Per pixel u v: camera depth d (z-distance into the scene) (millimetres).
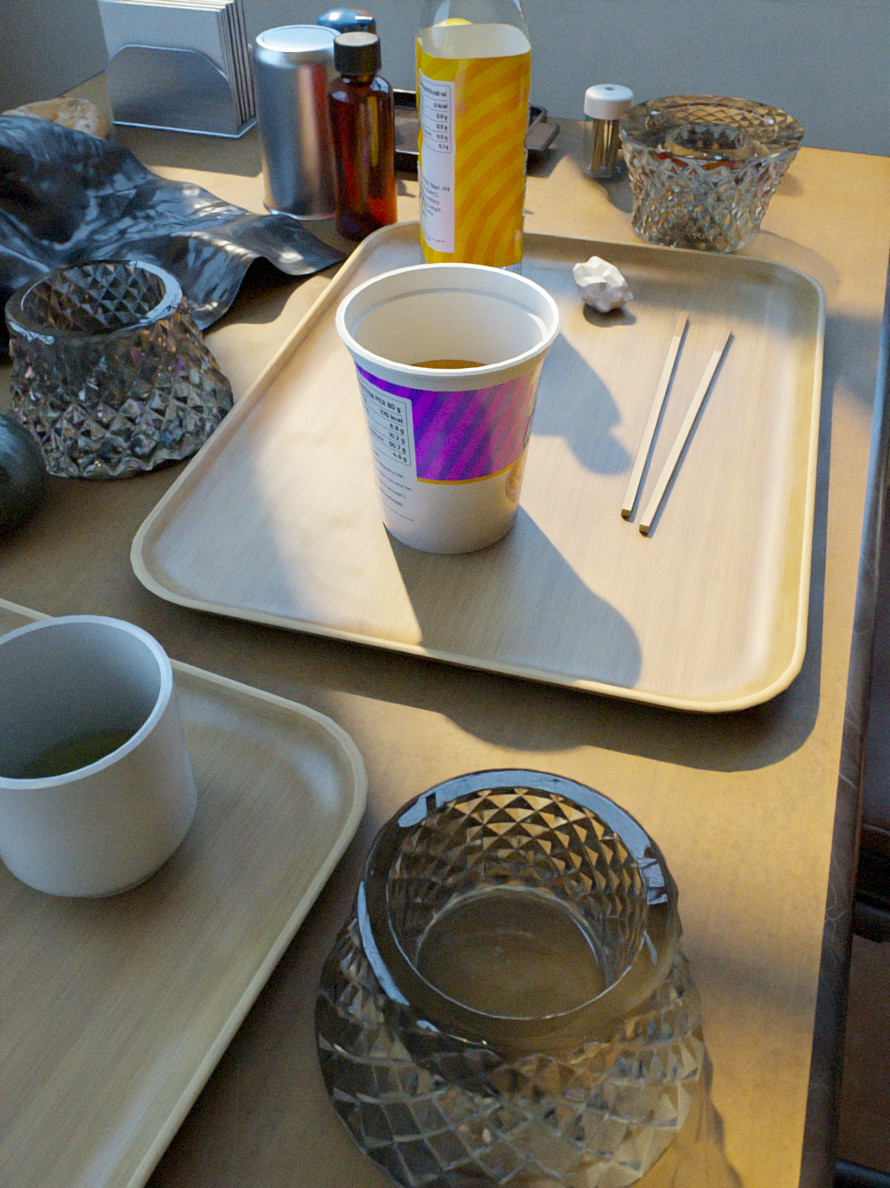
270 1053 334
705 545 506
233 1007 332
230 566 496
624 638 461
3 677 357
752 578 488
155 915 365
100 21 1238
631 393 602
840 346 647
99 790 318
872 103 1031
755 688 432
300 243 744
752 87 1057
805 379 598
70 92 984
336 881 379
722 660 451
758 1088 326
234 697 423
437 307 496
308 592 483
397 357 503
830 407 598
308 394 603
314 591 483
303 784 404
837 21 997
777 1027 340
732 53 1043
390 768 415
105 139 847
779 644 450
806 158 862
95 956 354
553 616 471
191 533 512
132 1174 295
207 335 659
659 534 512
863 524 523
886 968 1121
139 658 361
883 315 674
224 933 360
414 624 468
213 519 521
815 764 416
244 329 665
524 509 526
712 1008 344
